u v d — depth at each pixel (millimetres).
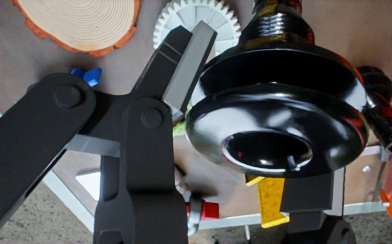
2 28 274
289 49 74
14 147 51
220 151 97
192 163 400
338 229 91
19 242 1936
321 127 74
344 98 87
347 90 83
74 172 421
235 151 99
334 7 252
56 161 72
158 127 68
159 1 253
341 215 96
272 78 85
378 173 404
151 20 265
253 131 81
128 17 256
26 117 54
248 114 75
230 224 509
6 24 271
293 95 68
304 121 73
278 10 105
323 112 70
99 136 65
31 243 1942
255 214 487
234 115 77
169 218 57
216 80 91
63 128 57
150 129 67
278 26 100
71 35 269
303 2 250
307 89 69
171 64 83
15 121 53
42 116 55
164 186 64
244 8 255
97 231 76
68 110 58
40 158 53
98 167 412
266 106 71
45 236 1867
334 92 85
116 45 275
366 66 284
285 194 113
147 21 265
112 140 67
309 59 76
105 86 316
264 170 104
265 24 101
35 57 294
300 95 68
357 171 403
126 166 61
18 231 1830
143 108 68
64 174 425
